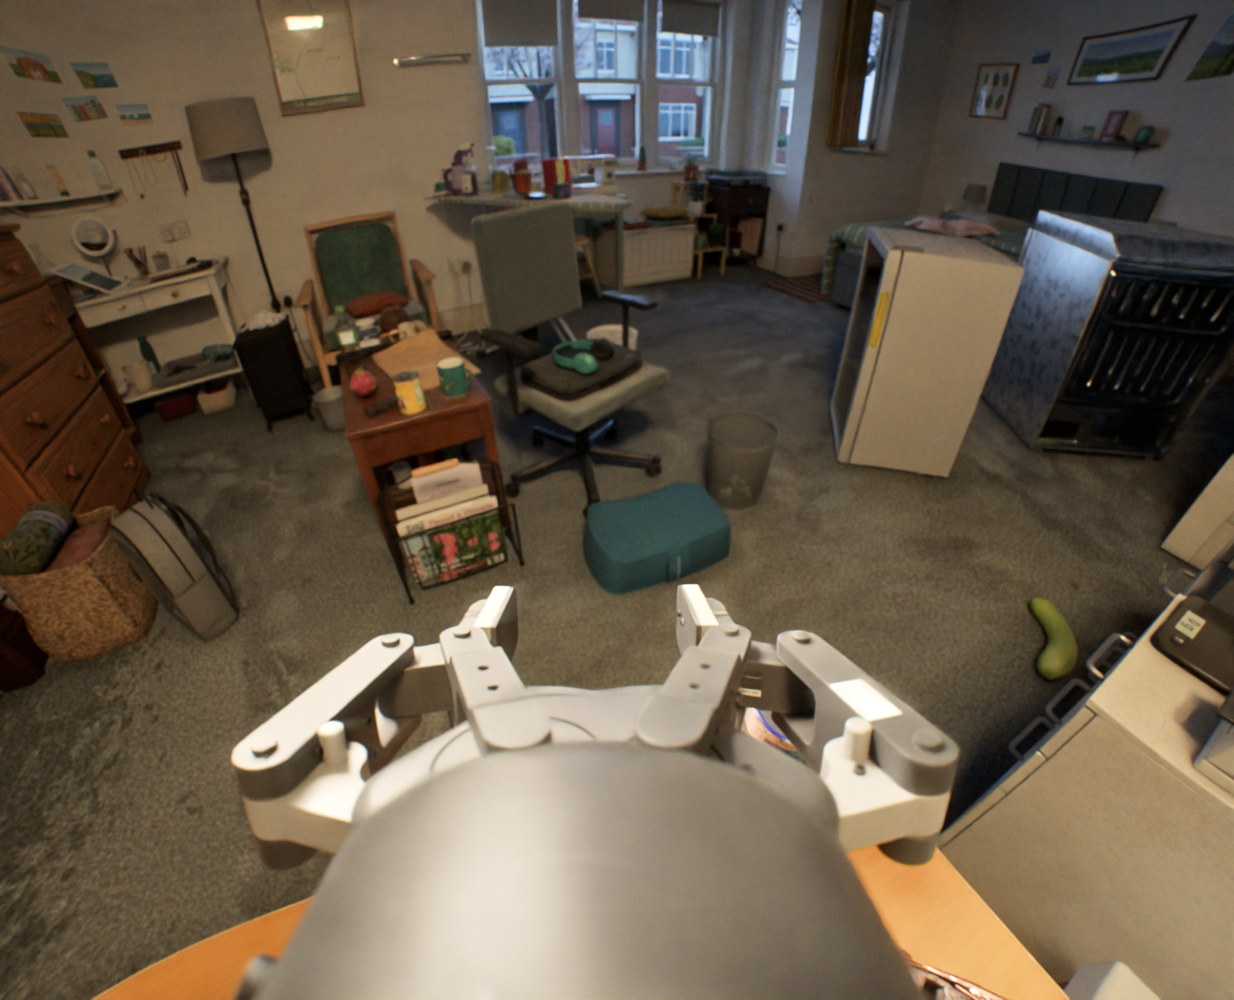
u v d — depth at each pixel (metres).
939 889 0.334
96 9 1.758
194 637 1.391
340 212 2.676
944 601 1.475
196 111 1.874
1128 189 3.051
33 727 1.115
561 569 1.632
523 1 3.110
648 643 1.400
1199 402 1.837
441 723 1.209
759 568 1.617
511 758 0.053
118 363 2.473
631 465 2.090
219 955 0.298
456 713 0.117
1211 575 0.785
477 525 1.466
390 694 0.127
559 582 1.588
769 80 3.965
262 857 0.083
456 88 2.593
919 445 1.920
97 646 1.288
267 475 2.087
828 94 3.600
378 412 1.446
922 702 1.214
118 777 1.029
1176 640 0.584
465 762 0.055
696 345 3.108
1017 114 3.571
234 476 2.087
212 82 2.051
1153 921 0.530
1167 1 2.685
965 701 1.204
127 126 1.976
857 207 4.338
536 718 0.088
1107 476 1.968
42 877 0.863
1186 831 0.478
